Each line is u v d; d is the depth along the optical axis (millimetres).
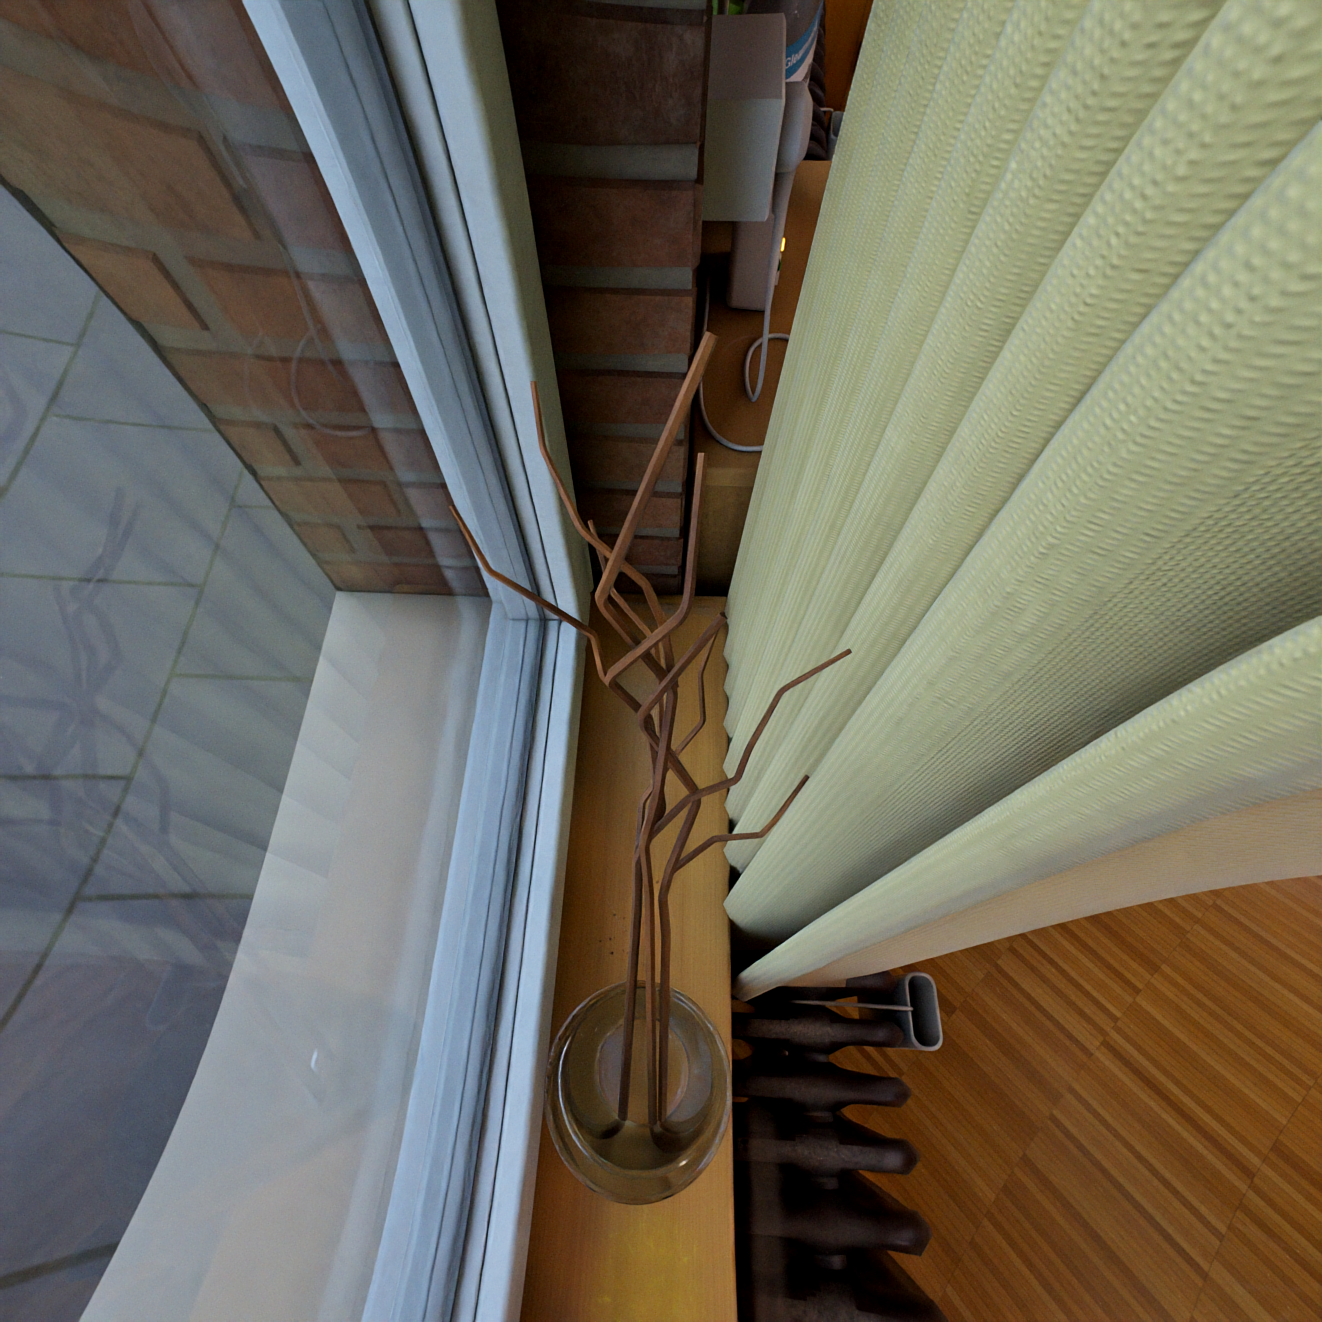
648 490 179
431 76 300
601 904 637
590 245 436
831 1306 682
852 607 331
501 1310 466
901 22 289
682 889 642
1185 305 118
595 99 375
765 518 531
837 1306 683
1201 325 117
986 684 204
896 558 239
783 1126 753
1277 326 112
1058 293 154
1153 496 137
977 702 213
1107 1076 1166
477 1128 495
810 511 395
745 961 798
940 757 250
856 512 289
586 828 665
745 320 726
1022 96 195
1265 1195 1128
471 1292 469
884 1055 1170
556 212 421
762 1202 712
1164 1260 1094
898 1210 728
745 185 477
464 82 299
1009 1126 1136
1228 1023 1202
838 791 310
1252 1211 1121
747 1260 751
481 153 319
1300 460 125
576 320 483
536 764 606
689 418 556
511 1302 474
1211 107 129
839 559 314
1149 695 201
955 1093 1151
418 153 321
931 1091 1151
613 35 356
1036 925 371
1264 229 110
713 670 732
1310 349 113
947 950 471
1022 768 255
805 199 800
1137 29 156
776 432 514
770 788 455
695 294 466
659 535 689
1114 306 149
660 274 455
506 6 352
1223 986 1222
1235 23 126
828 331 356
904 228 262
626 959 619
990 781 267
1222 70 127
